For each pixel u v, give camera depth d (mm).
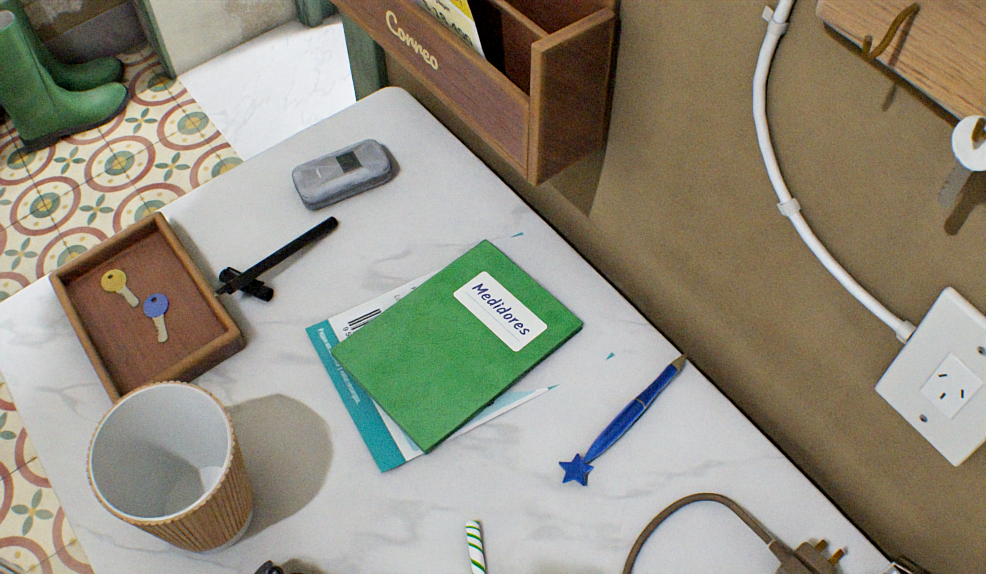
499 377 678
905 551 603
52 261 1756
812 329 566
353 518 625
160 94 2044
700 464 648
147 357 694
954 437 487
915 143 412
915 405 504
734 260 600
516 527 621
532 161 610
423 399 666
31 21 1905
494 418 671
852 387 561
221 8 2025
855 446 592
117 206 1840
